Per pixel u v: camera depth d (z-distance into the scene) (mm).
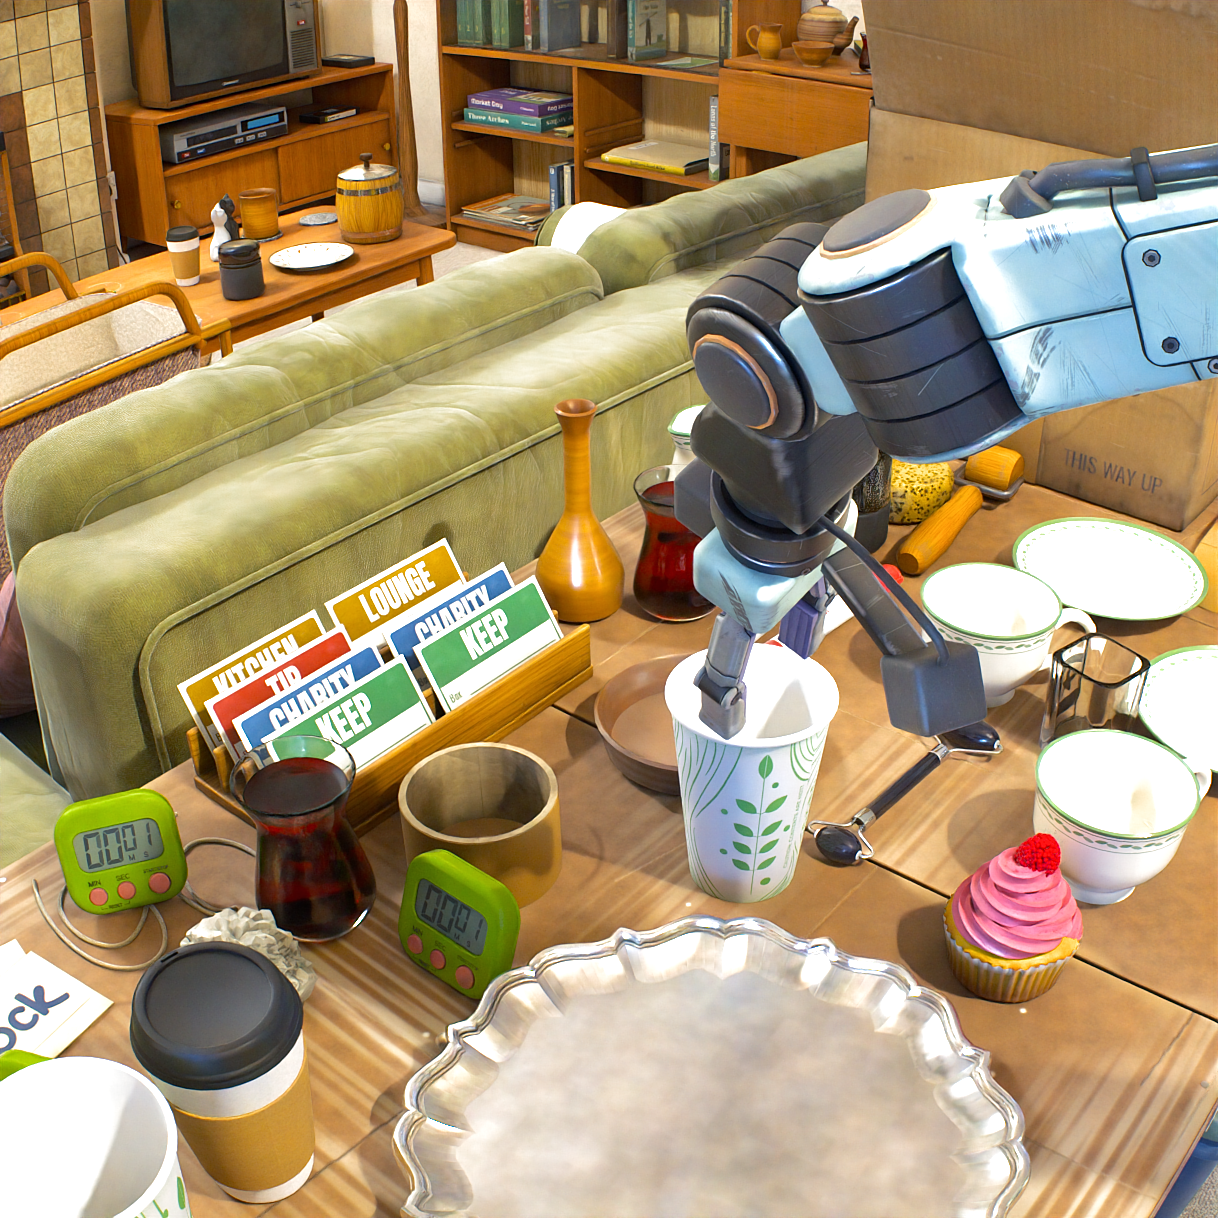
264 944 562
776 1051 560
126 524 878
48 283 3628
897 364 310
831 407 350
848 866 683
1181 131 839
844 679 825
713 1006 583
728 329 353
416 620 777
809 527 412
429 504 976
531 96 3860
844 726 784
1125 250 282
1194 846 685
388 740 725
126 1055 570
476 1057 554
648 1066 554
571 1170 507
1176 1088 547
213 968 480
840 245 310
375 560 950
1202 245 275
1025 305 297
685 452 912
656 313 1207
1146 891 658
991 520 999
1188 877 665
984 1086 527
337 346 1031
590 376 1104
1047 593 795
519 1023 573
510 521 1051
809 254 356
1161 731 745
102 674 818
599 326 1179
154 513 892
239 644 877
